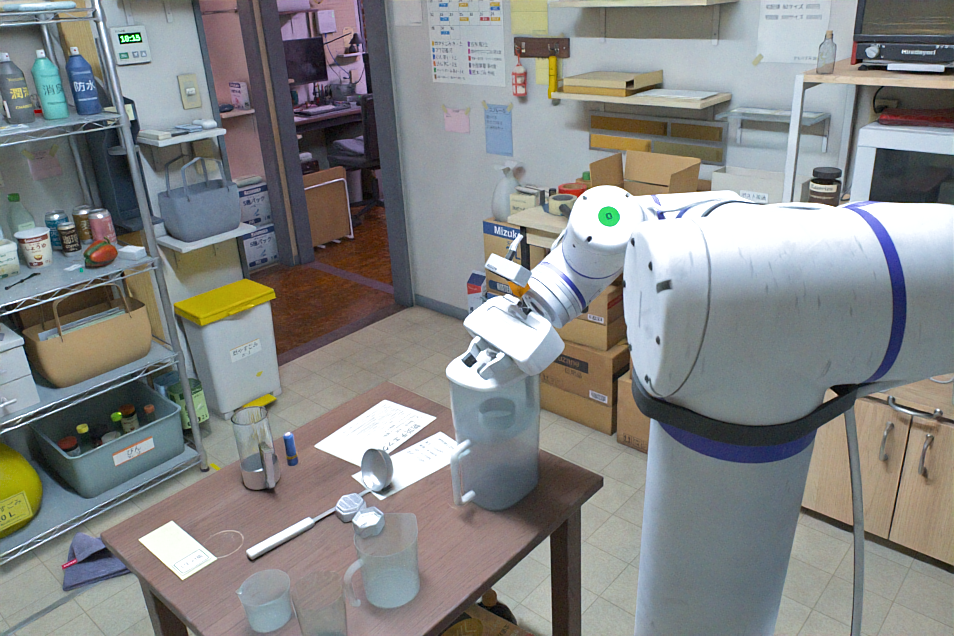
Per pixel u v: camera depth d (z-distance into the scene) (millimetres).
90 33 2424
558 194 2665
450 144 3374
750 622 588
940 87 1669
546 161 3046
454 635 1296
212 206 2732
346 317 3796
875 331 459
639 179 2515
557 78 2880
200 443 2590
